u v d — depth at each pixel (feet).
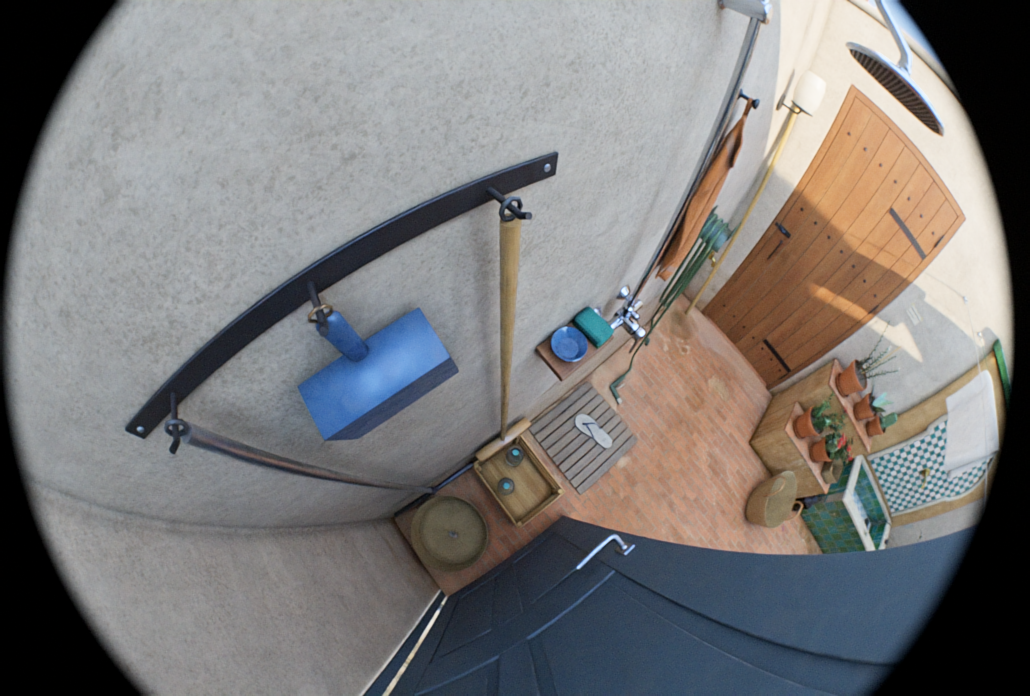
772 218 4.282
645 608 1.089
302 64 0.360
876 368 2.809
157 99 0.172
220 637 0.573
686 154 1.711
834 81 1.655
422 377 1.111
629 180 1.520
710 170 2.003
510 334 1.561
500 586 3.159
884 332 2.676
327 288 0.841
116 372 0.357
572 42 0.665
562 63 0.719
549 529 4.621
